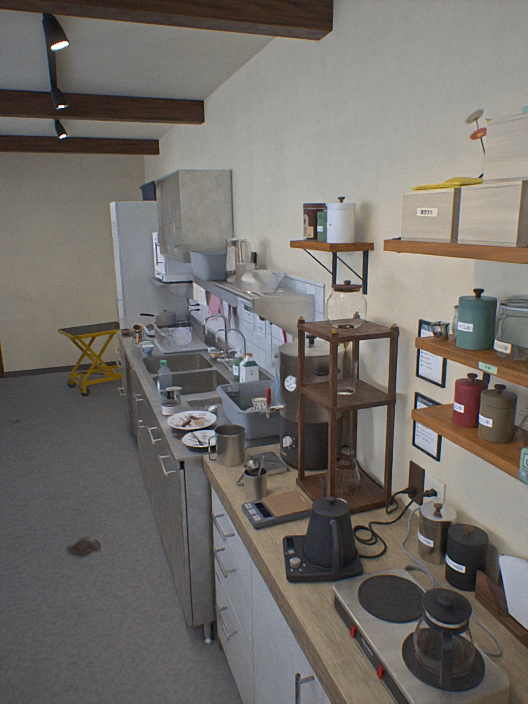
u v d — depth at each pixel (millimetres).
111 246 6214
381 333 1503
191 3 1642
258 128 2558
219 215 3049
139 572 2718
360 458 1908
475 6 1197
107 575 2699
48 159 5801
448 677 918
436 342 1212
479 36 1194
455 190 970
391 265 1608
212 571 2160
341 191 1854
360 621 1104
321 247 1690
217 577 2084
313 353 1786
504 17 1124
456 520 1433
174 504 2222
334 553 1243
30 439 4397
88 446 4243
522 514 1209
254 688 1703
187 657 2187
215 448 2085
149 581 2649
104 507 3338
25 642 2278
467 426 1188
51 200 5899
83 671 2127
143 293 4325
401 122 1494
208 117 3376
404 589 1193
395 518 1584
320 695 1164
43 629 2349
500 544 1285
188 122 3470
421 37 1380
